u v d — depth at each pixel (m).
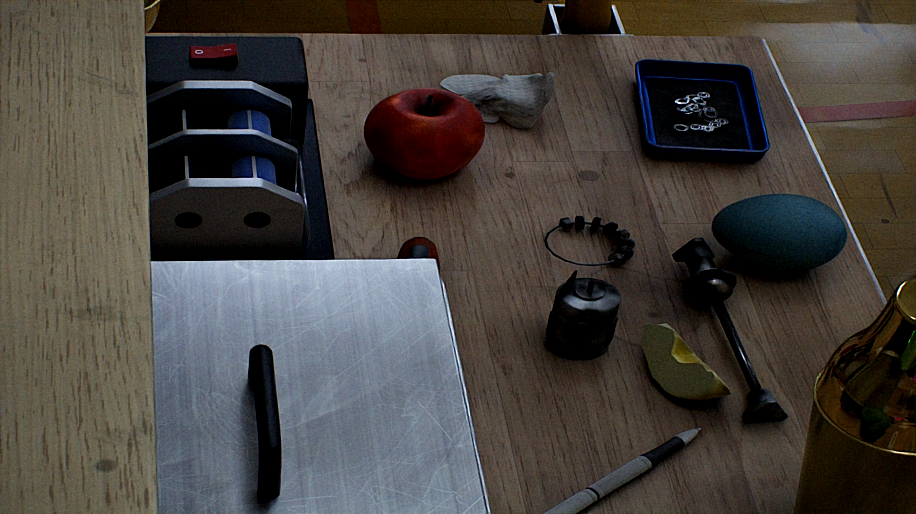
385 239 1.312
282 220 1.243
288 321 0.948
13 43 0.820
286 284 0.970
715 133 1.432
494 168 1.383
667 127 1.433
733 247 1.299
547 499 1.138
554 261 1.308
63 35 0.828
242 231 1.247
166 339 0.932
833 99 2.925
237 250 1.260
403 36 1.506
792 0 3.137
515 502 1.134
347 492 0.864
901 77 2.987
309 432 0.891
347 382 0.918
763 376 1.235
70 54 0.817
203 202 1.224
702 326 1.268
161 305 0.950
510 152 1.400
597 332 1.215
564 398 1.206
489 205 1.350
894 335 0.989
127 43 0.827
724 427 1.196
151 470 0.636
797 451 1.185
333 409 0.904
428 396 0.915
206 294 0.959
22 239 0.722
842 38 3.060
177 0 2.996
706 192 1.381
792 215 1.279
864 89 2.953
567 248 1.320
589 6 1.523
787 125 1.453
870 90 2.952
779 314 1.283
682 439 1.174
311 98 1.432
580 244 1.324
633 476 1.150
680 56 1.514
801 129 1.450
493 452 1.165
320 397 0.909
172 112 1.306
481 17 3.025
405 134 1.328
